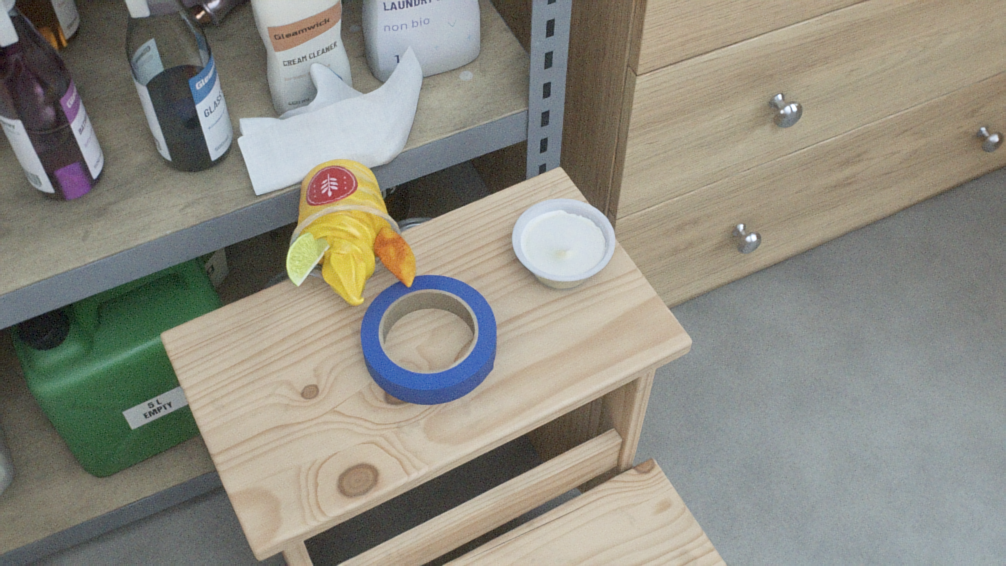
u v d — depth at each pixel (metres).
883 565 1.307
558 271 0.927
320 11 0.918
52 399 1.086
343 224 0.898
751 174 1.278
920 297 1.542
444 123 1.007
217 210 0.942
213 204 0.946
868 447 1.401
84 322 1.099
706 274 1.422
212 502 1.340
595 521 1.083
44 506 1.224
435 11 0.979
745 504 1.353
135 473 1.252
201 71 0.884
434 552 1.043
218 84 0.922
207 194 0.953
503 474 1.372
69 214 0.937
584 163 1.241
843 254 1.584
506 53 1.063
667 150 1.159
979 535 1.330
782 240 1.449
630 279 0.962
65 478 1.245
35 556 1.221
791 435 1.410
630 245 1.275
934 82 1.312
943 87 1.332
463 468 1.375
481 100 1.025
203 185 0.959
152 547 1.303
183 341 0.915
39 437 1.275
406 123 0.972
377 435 0.868
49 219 0.934
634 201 1.206
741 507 1.350
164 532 1.315
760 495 1.360
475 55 1.050
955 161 1.514
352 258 0.888
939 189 1.561
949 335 1.505
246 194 0.953
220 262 1.382
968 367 1.474
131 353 1.108
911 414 1.430
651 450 1.395
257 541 0.813
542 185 1.023
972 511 1.349
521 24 1.267
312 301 0.942
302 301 0.942
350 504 0.833
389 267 0.894
